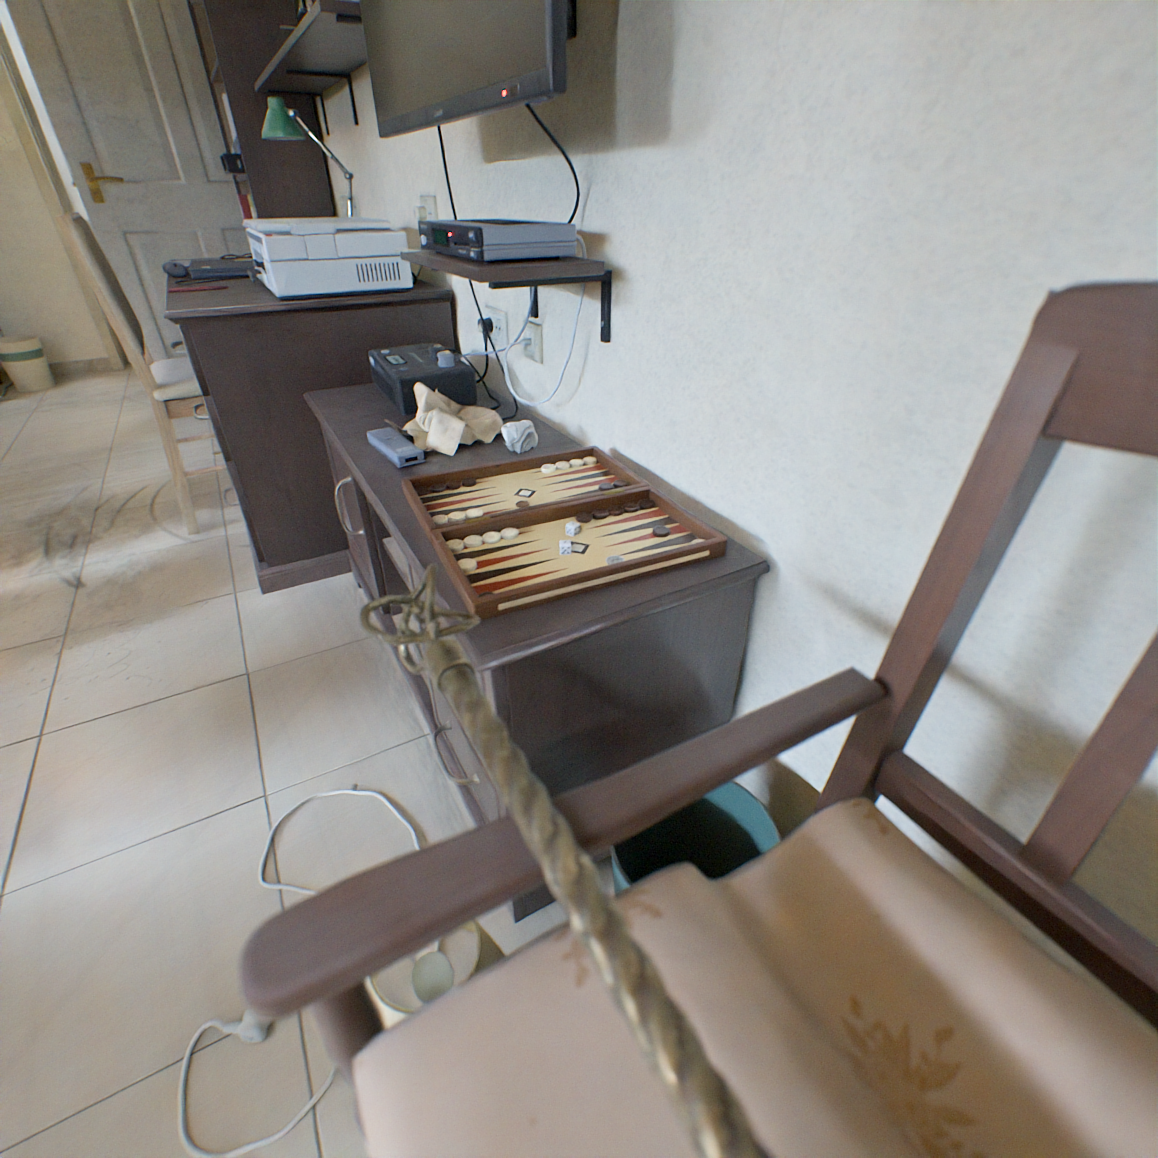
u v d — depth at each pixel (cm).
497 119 118.0
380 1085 30.8
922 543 63.8
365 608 49.6
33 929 95.6
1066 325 34.3
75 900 99.5
